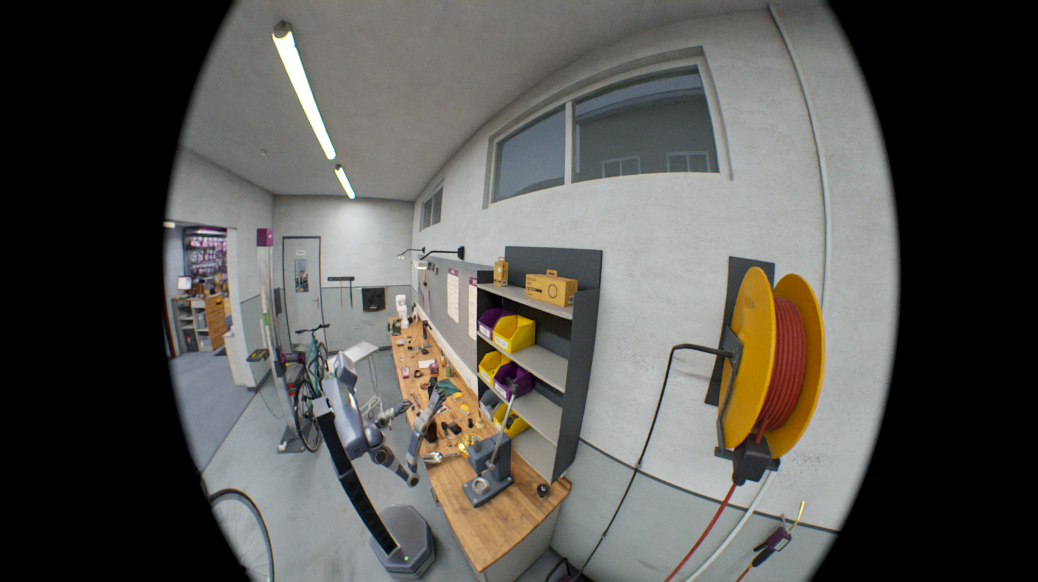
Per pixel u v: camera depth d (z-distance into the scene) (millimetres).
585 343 681
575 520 757
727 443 183
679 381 491
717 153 398
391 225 3540
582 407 742
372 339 3331
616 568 492
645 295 604
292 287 1819
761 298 178
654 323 577
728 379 286
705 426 389
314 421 945
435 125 1352
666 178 562
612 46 590
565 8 469
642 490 521
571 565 724
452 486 739
